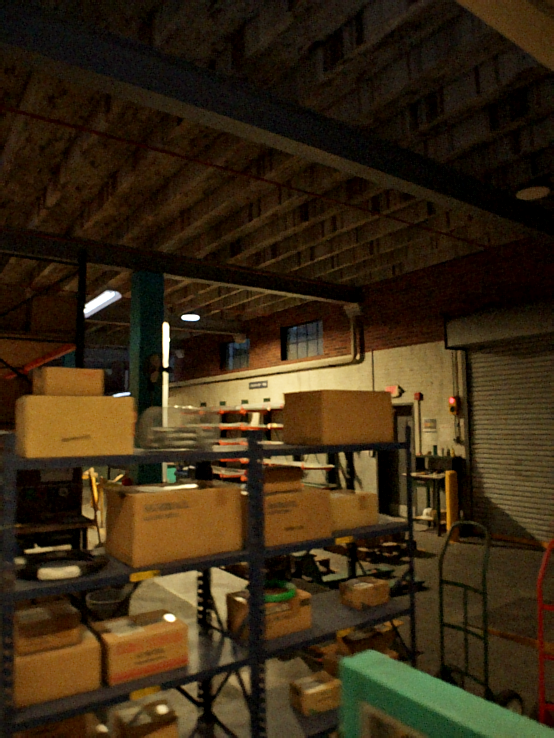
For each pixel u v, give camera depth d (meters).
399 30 3.980
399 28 3.958
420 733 0.770
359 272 9.917
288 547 2.211
